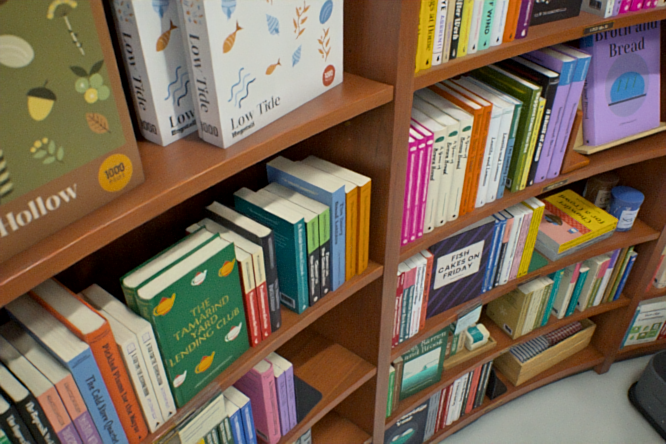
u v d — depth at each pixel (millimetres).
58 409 676
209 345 872
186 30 671
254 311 927
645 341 2134
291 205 963
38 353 695
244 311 921
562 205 1740
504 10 1009
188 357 841
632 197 1681
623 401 2052
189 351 838
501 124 1187
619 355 2111
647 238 1726
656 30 1464
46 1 511
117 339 728
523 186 1348
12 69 508
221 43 673
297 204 966
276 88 786
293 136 795
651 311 2025
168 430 848
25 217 569
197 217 1155
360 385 1317
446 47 962
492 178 1269
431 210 1186
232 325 902
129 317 758
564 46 1269
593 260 1750
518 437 1940
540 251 1661
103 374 722
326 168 1035
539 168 1350
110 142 622
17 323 734
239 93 729
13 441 640
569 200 1761
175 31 698
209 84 696
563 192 1797
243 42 702
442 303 1446
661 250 1782
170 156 731
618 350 2106
